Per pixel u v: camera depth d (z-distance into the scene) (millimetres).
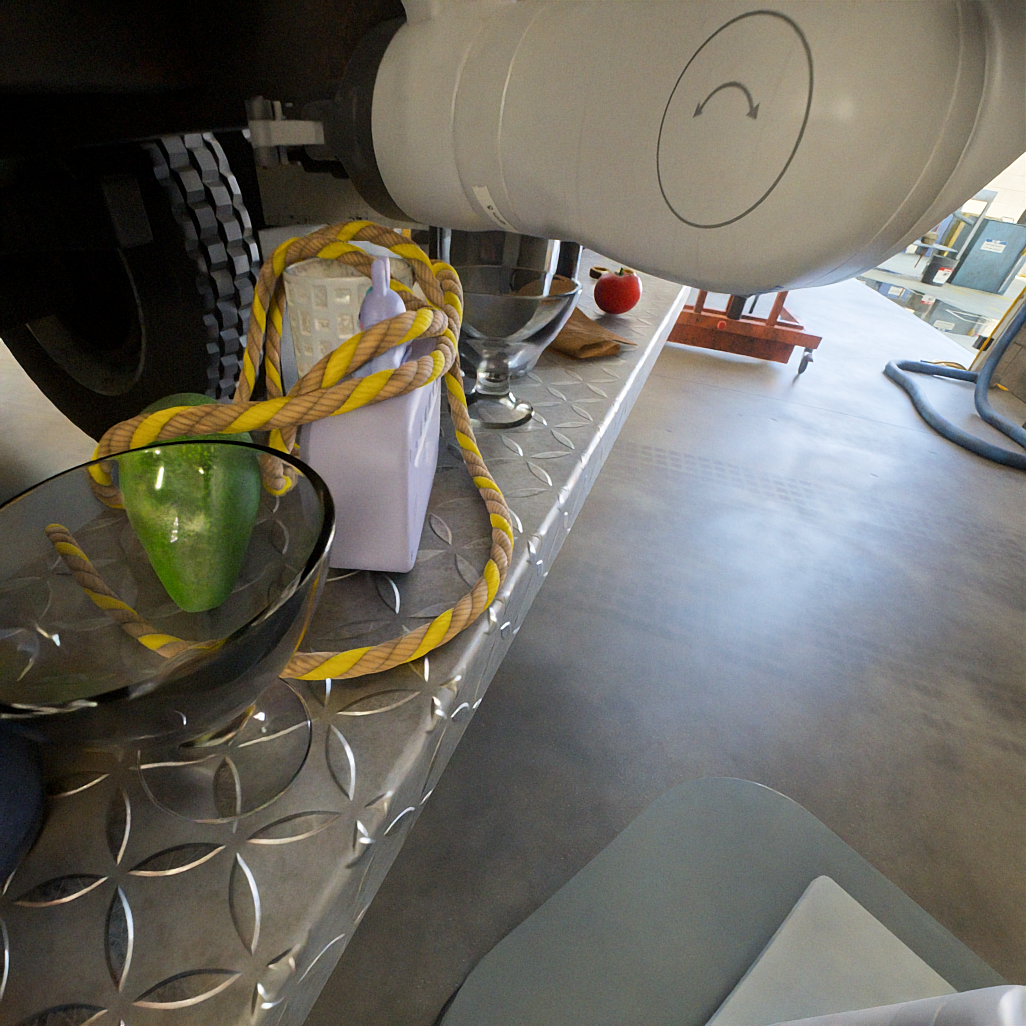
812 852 440
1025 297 2156
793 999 356
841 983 360
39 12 355
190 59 476
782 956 376
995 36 87
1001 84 90
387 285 196
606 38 108
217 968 138
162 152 861
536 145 139
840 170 86
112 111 558
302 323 276
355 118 184
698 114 94
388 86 166
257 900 150
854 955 373
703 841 451
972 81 86
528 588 278
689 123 97
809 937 384
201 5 443
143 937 142
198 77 492
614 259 143
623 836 456
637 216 121
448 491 291
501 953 395
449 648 214
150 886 152
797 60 78
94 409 1425
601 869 437
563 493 294
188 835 163
